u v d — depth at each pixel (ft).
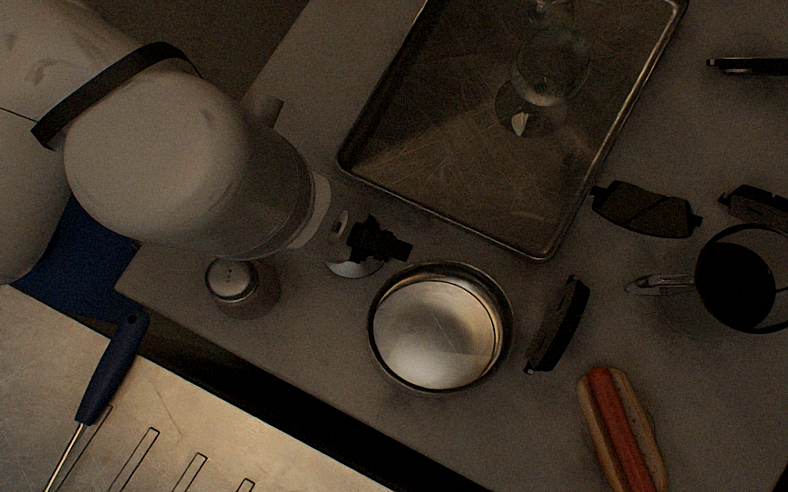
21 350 2.927
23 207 1.412
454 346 3.031
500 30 3.188
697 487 2.988
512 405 3.016
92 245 5.909
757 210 3.025
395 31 3.193
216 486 2.876
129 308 5.855
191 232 1.373
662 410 3.021
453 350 3.029
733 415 3.022
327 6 3.202
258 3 6.201
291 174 1.619
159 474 2.878
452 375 3.017
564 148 3.132
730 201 3.052
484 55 3.175
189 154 1.334
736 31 3.211
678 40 3.203
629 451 2.882
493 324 3.034
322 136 3.135
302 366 3.024
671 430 3.012
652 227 3.057
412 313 3.044
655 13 3.206
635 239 3.101
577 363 3.039
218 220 1.383
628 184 3.077
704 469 2.996
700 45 3.202
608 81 3.168
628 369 3.038
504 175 3.115
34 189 1.416
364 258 2.163
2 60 1.367
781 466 3.001
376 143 3.125
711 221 3.114
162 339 4.260
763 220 3.054
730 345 3.055
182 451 2.890
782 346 3.057
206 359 4.513
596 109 3.153
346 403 3.009
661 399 3.026
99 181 1.345
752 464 3.001
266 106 1.702
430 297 3.053
